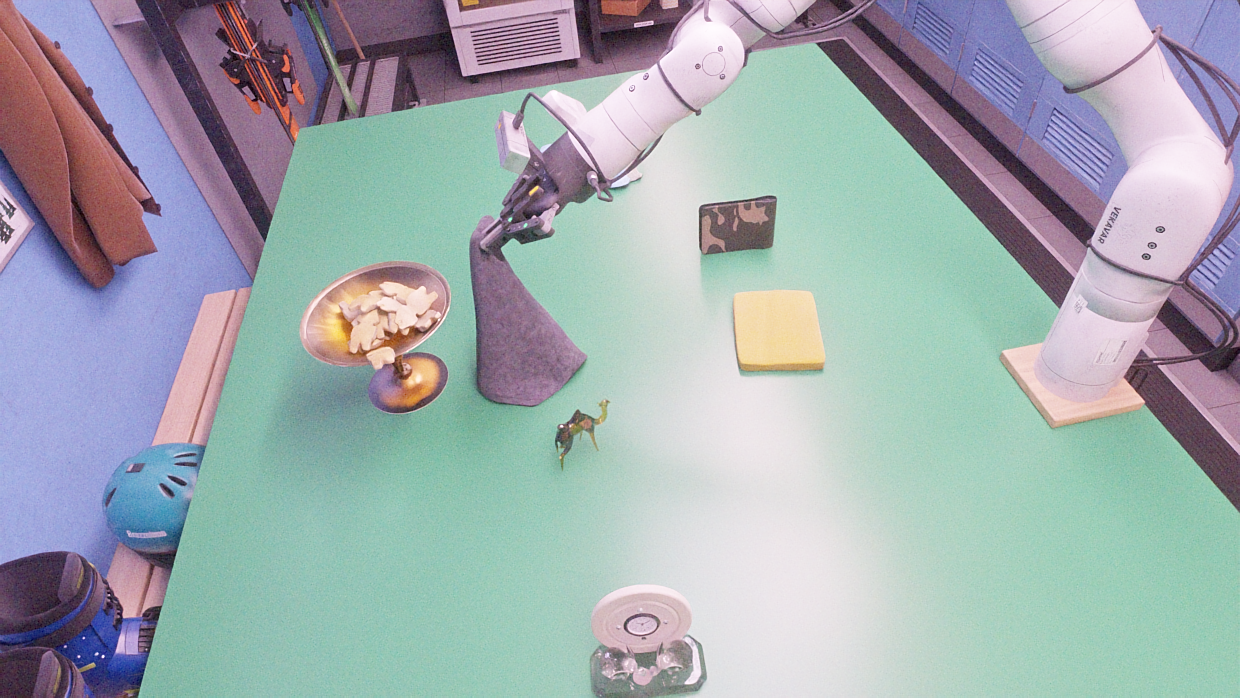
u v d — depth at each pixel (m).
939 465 0.850
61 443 1.384
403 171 1.441
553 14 3.494
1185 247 0.687
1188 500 0.786
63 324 1.449
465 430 0.956
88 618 0.995
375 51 3.992
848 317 1.038
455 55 3.985
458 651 0.747
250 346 1.113
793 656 0.712
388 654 0.751
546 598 0.780
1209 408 1.897
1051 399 0.882
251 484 0.924
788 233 1.187
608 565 0.800
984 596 0.735
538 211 0.811
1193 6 1.771
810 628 0.730
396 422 0.976
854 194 1.247
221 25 2.464
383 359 0.839
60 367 1.419
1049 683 0.669
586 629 0.751
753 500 0.841
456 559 0.823
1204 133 0.682
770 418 0.923
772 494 0.845
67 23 1.617
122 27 1.837
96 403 1.509
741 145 1.392
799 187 1.276
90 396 1.494
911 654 0.702
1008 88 2.579
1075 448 0.848
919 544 0.783
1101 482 0.813
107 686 1.104
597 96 1.590
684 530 0.822
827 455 0.875
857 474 0.853
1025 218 2.533
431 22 3.931
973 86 2.779
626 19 3.655
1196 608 0.702
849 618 0.733
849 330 1.019
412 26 3.930
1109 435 0.856
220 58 2.413
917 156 1.312
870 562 0.774
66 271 1.485
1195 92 1.815
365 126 1.595
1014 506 0.803
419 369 1.037
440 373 1.032
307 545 0.853
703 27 0.709
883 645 0.711
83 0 1.692
